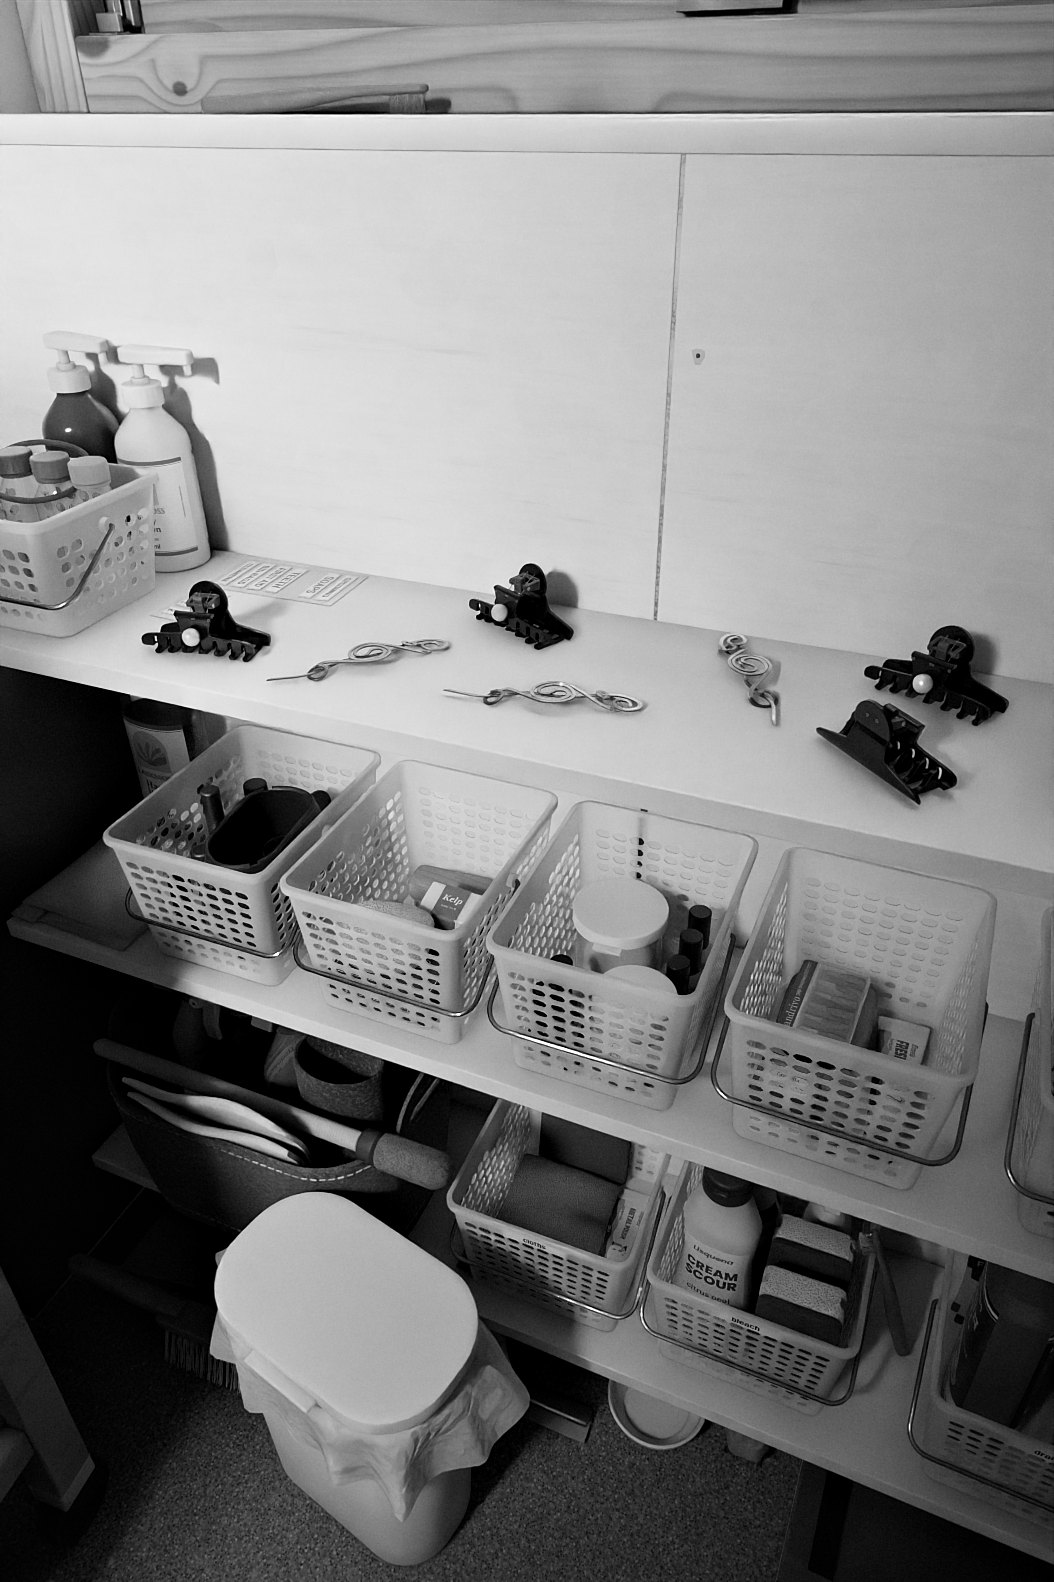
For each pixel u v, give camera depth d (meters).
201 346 0.860
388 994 0.846
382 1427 0.799
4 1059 1.049
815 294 0.666
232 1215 1.071
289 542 0.926
